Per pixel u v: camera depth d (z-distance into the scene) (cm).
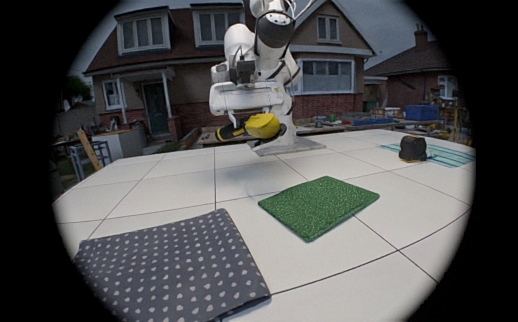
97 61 648.1
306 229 30.2
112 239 28.8
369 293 19.2
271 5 46.8
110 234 32.4
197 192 49.0
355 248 26.3
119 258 25.4
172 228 32.2
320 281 21.7
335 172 56.0
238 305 18.2
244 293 19.3
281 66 79.8
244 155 83.0
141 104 715.6
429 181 44.3
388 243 26.3
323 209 34.9
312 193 41.3
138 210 41.2
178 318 17.1
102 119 694.2
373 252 25.1
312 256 25.8
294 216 34.1
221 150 96.1
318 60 692.2
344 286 20.6
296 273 23.2
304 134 177.3
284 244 28.6
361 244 26.9
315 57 684.6
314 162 66.6
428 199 36.3
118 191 52.5
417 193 39.3
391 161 61.6
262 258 26.2
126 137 378.7
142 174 66.7
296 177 54.3
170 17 722.9
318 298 19.5
